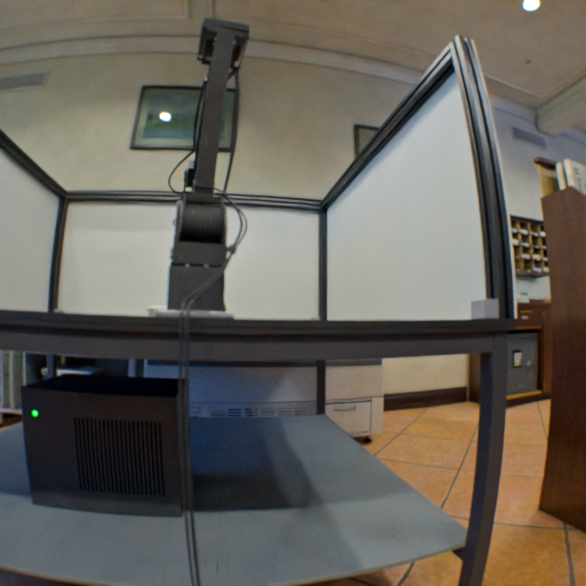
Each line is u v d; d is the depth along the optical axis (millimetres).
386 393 2646
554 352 992
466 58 634
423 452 1668
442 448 1702
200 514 701
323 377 1734
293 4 2255
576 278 917
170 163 2502
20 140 2254
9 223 1111
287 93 2767
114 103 2454
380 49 2742
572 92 2784
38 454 618
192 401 1688
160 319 446
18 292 1208
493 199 595
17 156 1059
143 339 448
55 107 2343
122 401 681
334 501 792
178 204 530
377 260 1203
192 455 1079
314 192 2708
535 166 3298
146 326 442
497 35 2342
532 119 3381
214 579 474
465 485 1232
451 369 2787
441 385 2752
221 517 696
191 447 1156
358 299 1370
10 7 1752
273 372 1788
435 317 842
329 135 2796
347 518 704
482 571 522
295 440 1291
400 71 2988
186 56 2624
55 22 2068
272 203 1785
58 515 582
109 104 2445
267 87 2737
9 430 1025
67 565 430
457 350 552
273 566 525
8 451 844
